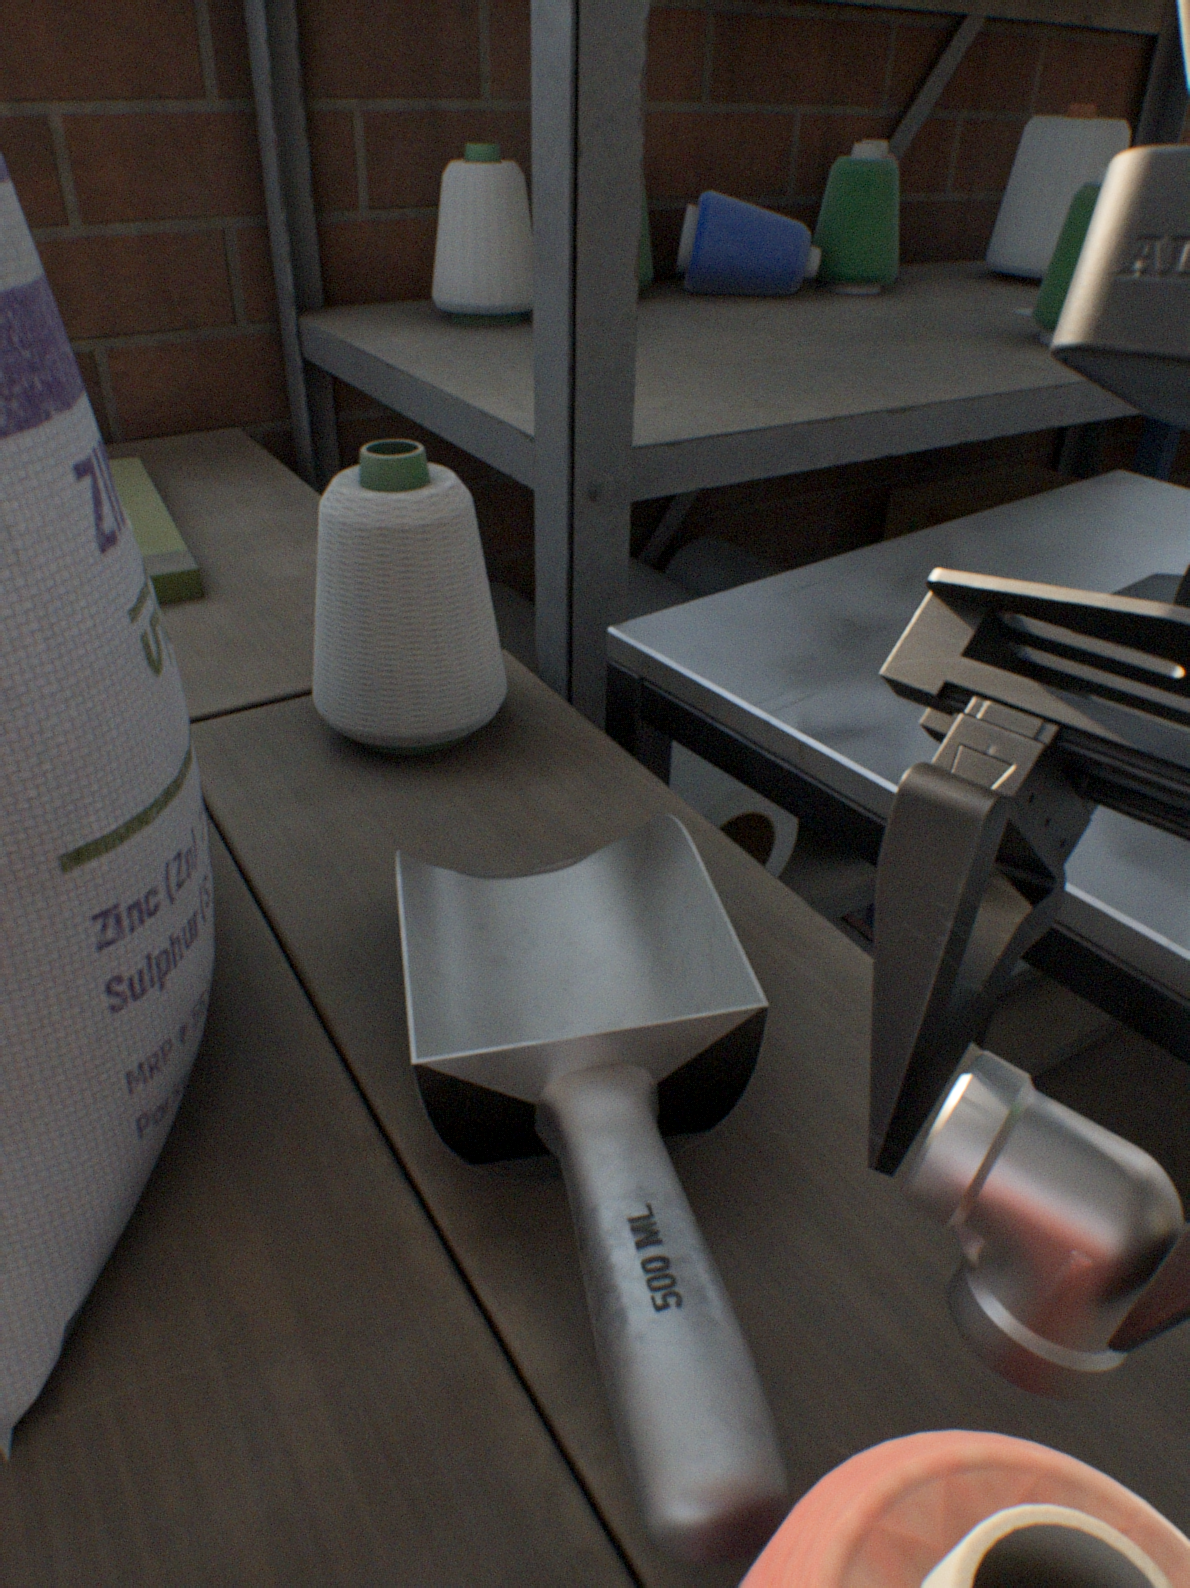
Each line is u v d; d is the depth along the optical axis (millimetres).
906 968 211
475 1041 340
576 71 481
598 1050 280
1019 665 246
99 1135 275
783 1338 269
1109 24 1240
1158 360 130
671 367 766
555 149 509
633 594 1142
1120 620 199
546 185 524
